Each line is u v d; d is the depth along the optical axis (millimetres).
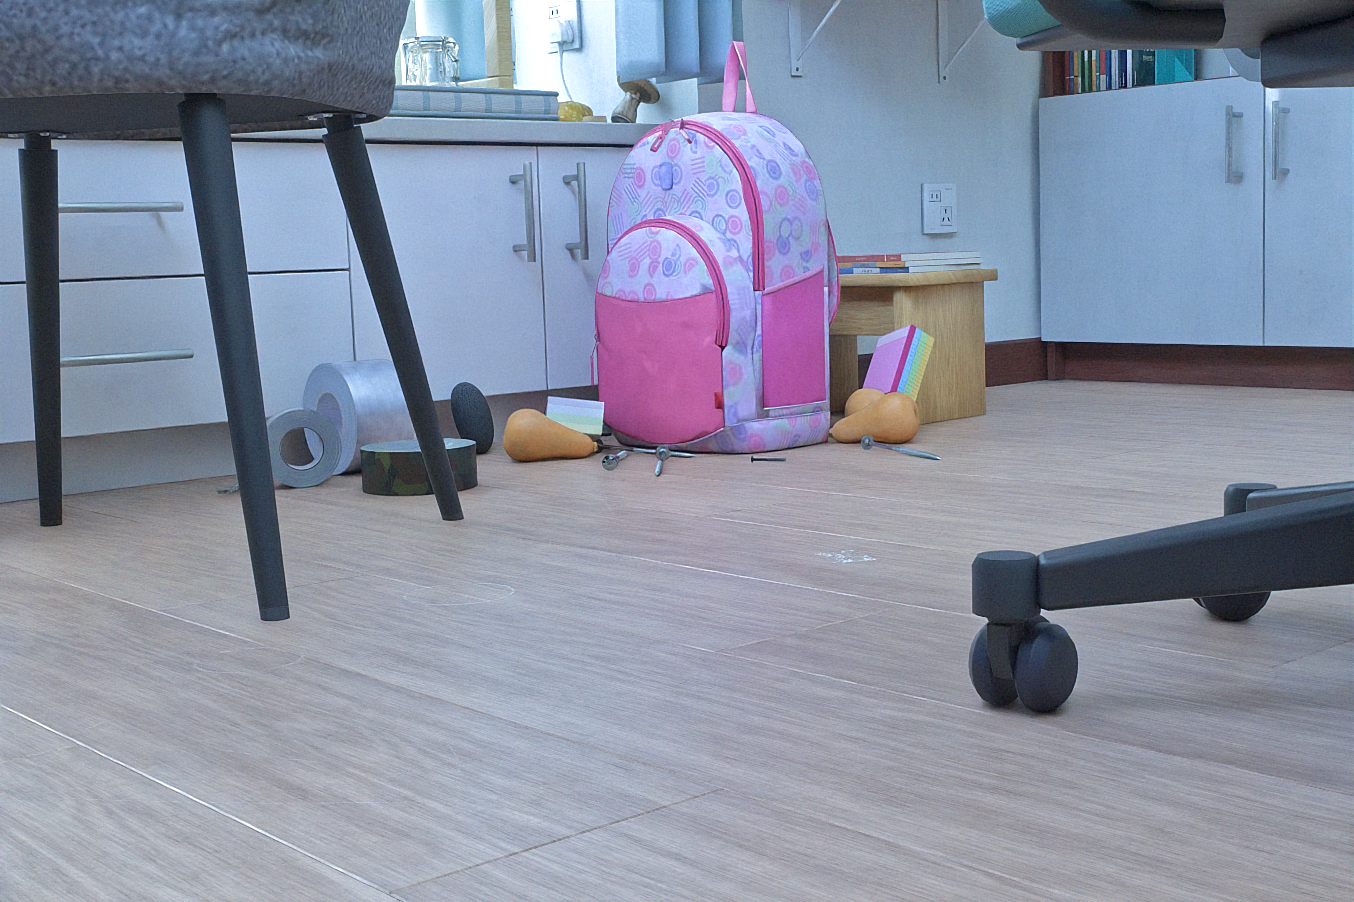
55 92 1286
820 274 2258
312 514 1822
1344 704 956
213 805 849
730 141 2200
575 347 2480
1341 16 914
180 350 2040
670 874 733
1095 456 2069
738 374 2188
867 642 1146
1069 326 3118
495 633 1214
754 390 2199
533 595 1345
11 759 942
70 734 988
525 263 2413
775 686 1040
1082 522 1595
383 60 1506
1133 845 747
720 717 975
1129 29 858
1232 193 2846
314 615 1299
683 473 2048
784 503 1780
